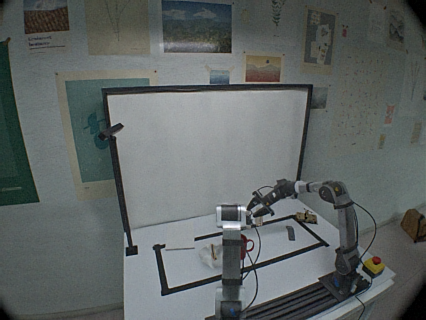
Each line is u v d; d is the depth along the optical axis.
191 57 1.157
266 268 0.975
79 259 1.330
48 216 1.184
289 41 1.293
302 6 1.247
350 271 0.761
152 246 1.118
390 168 2.065
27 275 1.250
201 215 1.369
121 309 1.555
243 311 0.597
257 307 0.766
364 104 1.660
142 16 1.019
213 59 1.195
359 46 1.470
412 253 1.926
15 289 1.251
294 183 0.972
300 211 1.397
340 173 1.820
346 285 0.769
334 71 1.469
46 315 1.380
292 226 1.256
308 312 0.731
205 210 1.363
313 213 1.371
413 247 2.003
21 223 1.145
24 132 1.016
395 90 1.738
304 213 1.340
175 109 1.112
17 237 1.160
